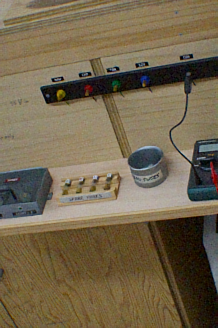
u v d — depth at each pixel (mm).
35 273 1454
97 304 1493
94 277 1434
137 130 1184
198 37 1048
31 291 1498
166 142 1191
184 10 1021
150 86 1112
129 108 1156
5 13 1136
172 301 1449
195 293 1632
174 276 1430
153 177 1127
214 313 1832
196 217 1771
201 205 1064
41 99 1170
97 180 1171
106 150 1223
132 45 1075
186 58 1074
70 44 1090
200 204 1066
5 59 1127
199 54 1067
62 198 1161
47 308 1530
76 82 1128
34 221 1160
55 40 1089
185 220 1622
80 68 1117
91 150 1228
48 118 1195
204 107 1132
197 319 1618
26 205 1158
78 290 1470
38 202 1159
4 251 1422
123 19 1047
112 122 1185
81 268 1421
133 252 1365
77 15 1054
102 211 1129
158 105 1143
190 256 1627
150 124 1171
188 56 1072
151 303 1463
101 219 1114
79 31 1072
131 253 1368
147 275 1405
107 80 1116
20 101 1180
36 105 1180
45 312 1541
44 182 1196
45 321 1565
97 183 1175
